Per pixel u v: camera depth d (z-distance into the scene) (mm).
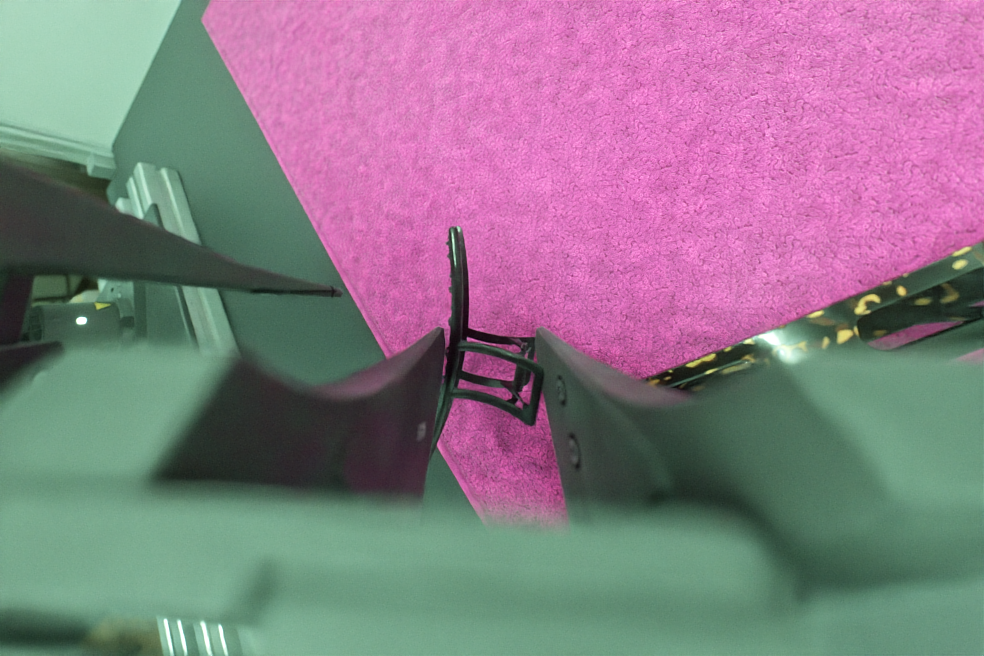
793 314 142
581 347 181
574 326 183
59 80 484
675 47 172
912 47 132
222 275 87
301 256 307
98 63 494
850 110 139
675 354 160
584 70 193
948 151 125
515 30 217
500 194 212
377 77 274
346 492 53
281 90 339
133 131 537
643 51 179
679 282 162
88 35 467
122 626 2106
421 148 246
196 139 429
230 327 353
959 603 117
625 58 183
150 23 492
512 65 216
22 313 96
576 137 192
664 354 162
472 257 218
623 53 184
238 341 344
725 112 159
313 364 287
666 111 171
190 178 427
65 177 1936
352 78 289
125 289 356
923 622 121
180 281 80
